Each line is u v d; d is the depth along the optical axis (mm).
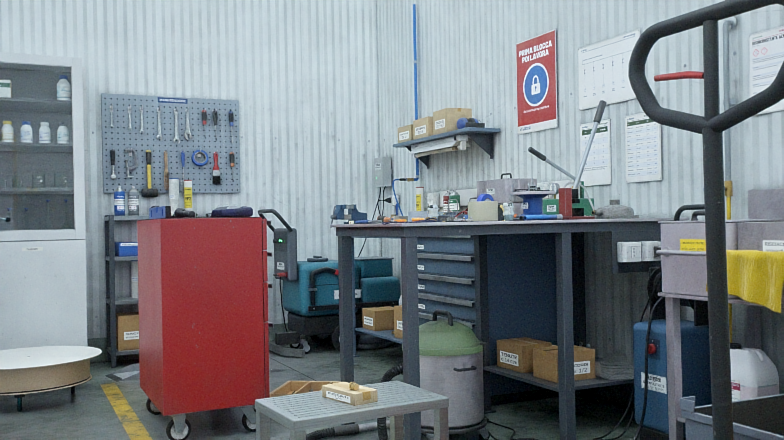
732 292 2475
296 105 5849
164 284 3175
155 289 3306
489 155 4725
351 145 6040
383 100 6069
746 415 1885
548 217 3081
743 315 3103
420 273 4248
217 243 3268
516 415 3570
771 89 1211
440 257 3991
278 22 5798
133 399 4076
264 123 5742
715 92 1320
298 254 5844
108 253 5238
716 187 1316
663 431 2998
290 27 5844
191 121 5497
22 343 4634
